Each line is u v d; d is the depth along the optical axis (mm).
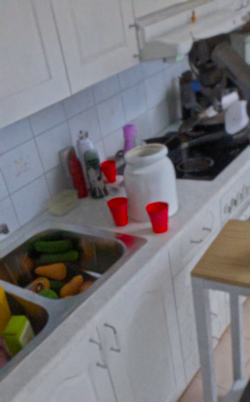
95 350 1100
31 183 1610
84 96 1737
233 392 1558
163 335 1386
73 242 1491
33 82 1115
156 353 1373
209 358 1235
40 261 1564
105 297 1079
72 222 1528
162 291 1320
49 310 1090
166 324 1393
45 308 1106
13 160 1522
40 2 1077
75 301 1094
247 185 1697
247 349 1896
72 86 1221
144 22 1441
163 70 2137
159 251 1205
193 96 1248
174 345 1467
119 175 1815
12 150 1510
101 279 1151
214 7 1683
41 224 1579
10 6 1012
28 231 1553
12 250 1460
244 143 1742
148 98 2083
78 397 1083
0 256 1438
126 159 1324
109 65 1325
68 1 1152
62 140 1690
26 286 1524
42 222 1590
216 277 1049
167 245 1227
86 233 1417
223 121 1690
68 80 1207
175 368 1512
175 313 1422
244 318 2067
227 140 1731
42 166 1638
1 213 1528
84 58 1237
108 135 1904
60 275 1479
